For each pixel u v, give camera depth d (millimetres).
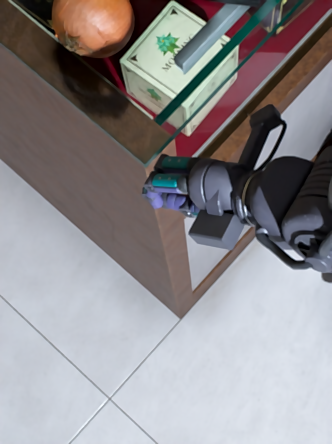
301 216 471
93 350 1574
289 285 1585
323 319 1564
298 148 1354
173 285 1271
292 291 1581
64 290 1609
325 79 1148
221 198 540
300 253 505
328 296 1575
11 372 1572
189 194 554
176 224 1005
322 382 1532
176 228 1020
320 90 1172
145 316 1585
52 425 1541
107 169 899
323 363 1542
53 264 1624
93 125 773
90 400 1549
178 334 1572
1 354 1582
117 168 853
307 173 513
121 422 1535
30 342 1585
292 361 1546
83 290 1606
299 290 1581
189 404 1536
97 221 1324
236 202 532
